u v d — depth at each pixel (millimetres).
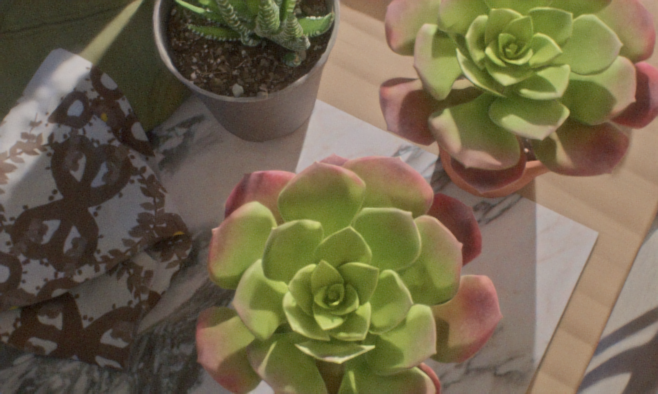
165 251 451
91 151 458
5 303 431
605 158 359
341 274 343
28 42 495
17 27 499
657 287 598
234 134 476
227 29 415
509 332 443
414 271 345
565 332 444
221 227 351
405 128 369
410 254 339
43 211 452
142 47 483
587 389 664
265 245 342
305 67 416
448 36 377
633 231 459
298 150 477
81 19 498
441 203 361
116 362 436
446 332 341
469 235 357
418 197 354
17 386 443
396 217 343
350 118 481
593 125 365
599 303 448
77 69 476
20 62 491
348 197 350
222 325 344
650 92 374
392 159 359
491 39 374
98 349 437
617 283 451
